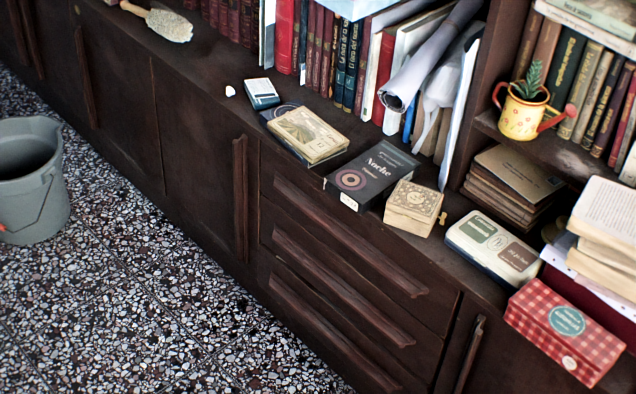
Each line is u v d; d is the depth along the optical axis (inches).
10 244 92.51
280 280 76.78
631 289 45.30
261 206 73.50
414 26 60.66
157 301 87.19
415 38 60.83
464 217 57.28
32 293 87.04
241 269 87.29
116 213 97.47
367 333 69.41
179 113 77.79
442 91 57.49
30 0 95.78
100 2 81.99
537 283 51.64
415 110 63.54
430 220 56.30
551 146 54.31
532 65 54.32
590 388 49.97
